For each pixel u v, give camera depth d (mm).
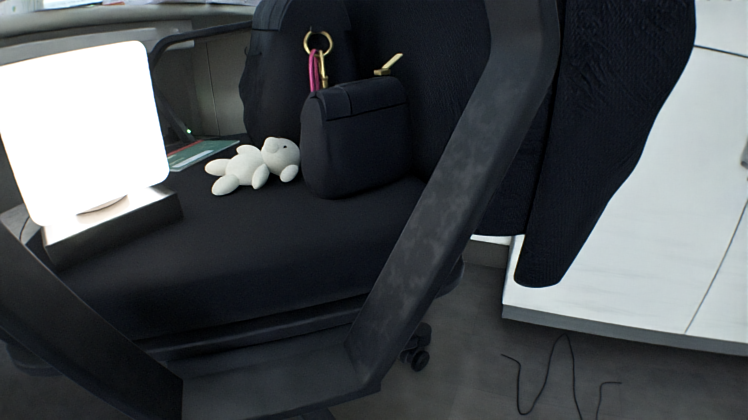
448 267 195
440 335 774
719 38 363
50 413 525
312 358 240
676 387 548
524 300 709
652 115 210
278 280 238
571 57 208
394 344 207
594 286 628
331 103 280
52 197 198
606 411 540
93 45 443
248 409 199
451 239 189
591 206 272
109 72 208
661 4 168
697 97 416
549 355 688
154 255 238
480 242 986
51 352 129
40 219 195
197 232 269
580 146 235
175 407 190
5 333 178
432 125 390
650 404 530
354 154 302
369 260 257
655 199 512
